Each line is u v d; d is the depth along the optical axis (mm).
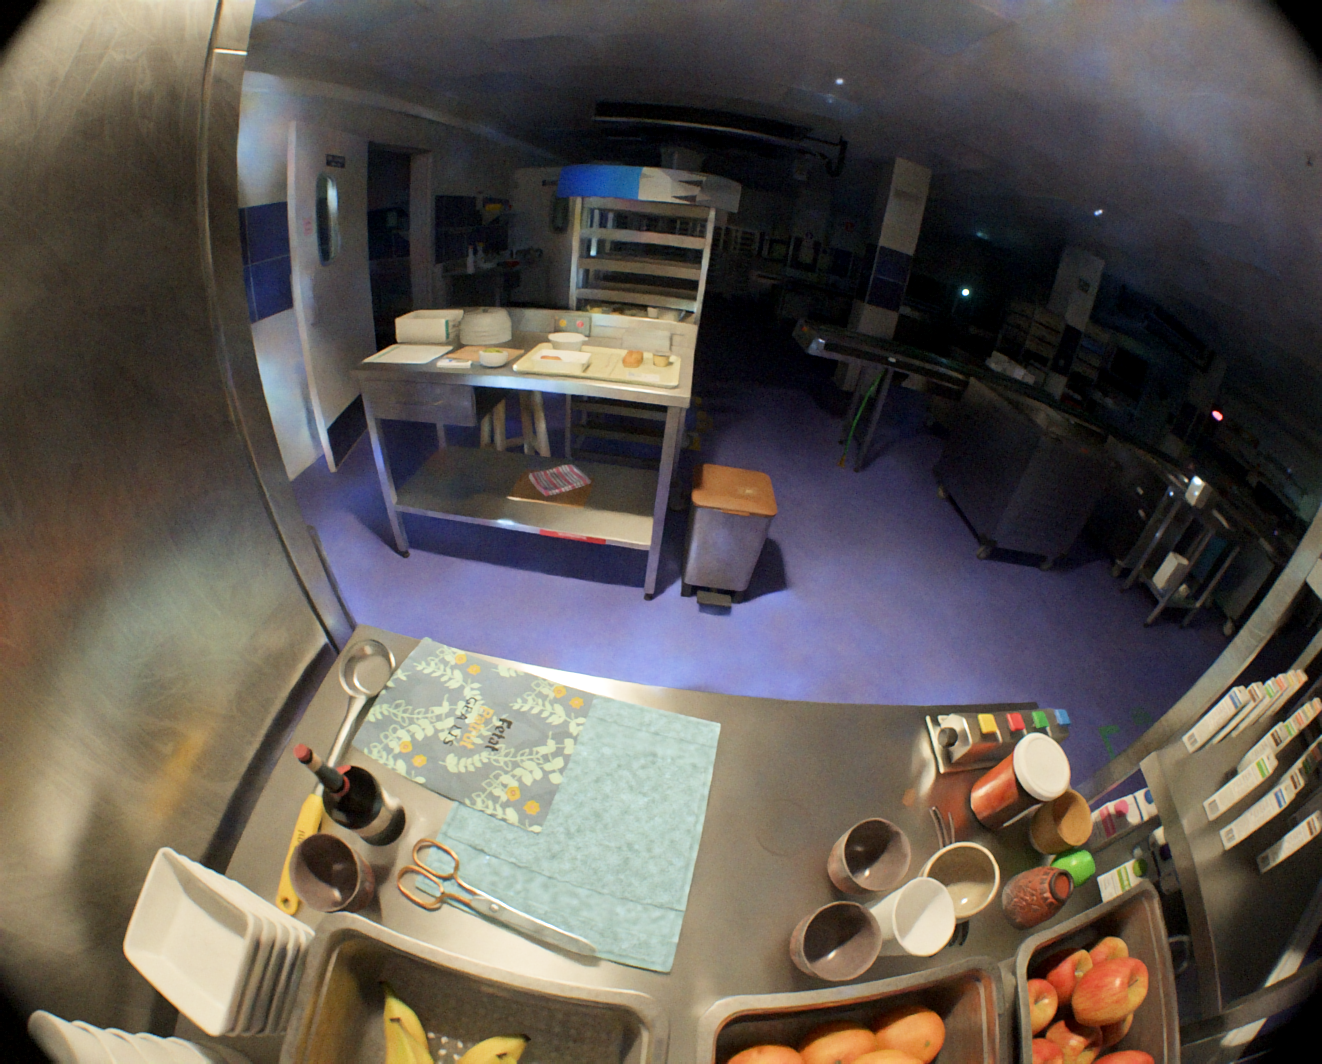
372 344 2742
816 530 2434
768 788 438
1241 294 1186
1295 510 2486
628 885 340
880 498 2823
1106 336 3708
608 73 2315
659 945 293
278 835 292
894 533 2506
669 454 1477
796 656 1717
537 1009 231
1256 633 196
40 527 109
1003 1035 130
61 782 91
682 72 2209
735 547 1722
